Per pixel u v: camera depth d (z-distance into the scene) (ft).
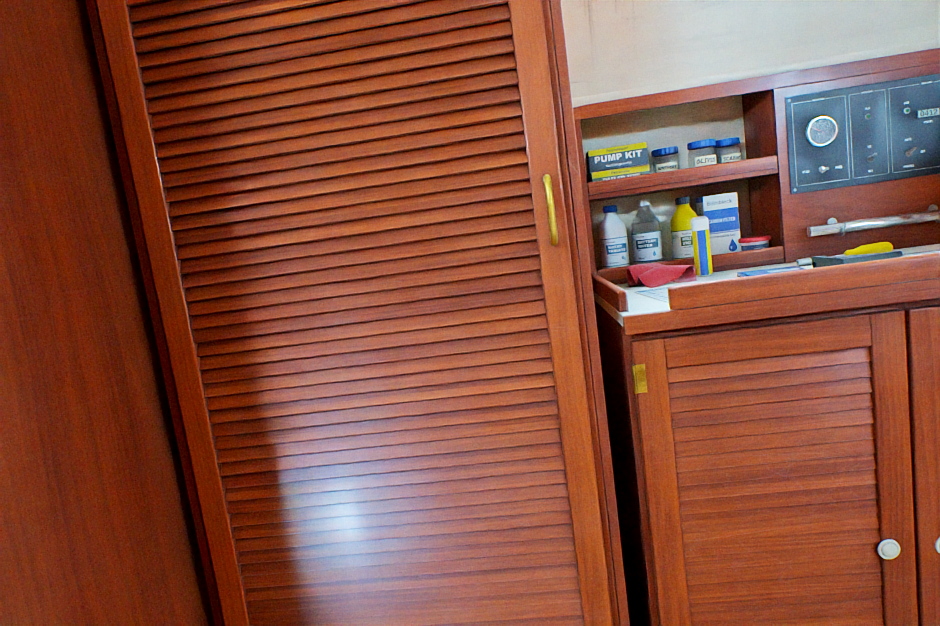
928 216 4.000
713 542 3.166
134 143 2.957
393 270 2.942
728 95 4.125
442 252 2.907
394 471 3.085
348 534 3.176
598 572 3.054
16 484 2.312
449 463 3.057
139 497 2.991
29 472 2.376
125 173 3.044
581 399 2.934
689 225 4.442
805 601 3.155
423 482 3.083
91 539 2.649
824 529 3.091
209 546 3.238
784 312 2.889
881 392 2.955
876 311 2.938
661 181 4.249
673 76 4.126
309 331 3.045
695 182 4.238
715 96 4.133
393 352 3.014
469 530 3.095
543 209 2.822
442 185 2.866
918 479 2.999
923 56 3.981
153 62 2.904
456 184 2.857
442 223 2.911
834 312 2.975
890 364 2.932
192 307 3.076
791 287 2.873
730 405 3.043
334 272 2.985
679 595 3.200
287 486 3.172
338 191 2.911
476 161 2.843
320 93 2.860
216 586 3.341
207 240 3.003
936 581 3.063
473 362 2.972
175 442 3.337
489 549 3.112
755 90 4.104
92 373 2.779
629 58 4.106
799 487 3.072
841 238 4.189
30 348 2.454
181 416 3.213
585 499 3.005
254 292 3.020
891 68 4.008
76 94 2.902
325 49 2.816
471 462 3.043
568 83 2.788
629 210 4.857
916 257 2.807
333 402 3.078
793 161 4.138
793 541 3.120
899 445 2.983
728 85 4.116
